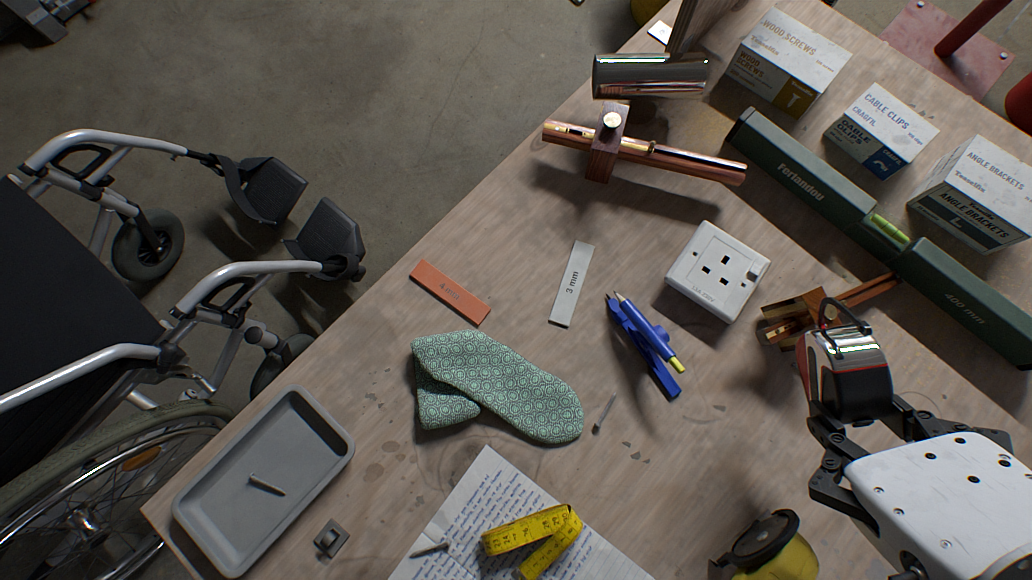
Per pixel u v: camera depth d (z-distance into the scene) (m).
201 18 1.714
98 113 1.620
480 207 0.641
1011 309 0.544
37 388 0.725
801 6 0.716
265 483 0.549
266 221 1.374
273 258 1.477
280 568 0.534
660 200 0.640
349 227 1.355
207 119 1.607
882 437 0.559
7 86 1.654
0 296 0.941
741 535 0.530
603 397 0.575
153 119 1.610
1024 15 1.659
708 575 0.525
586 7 1.699
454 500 0.548
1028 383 0.571
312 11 1.714
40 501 0.800
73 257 0.958
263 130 1.593
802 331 0.543
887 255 0.596
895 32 1.643
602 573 0.526
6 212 0.975
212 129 1.597
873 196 0.636
